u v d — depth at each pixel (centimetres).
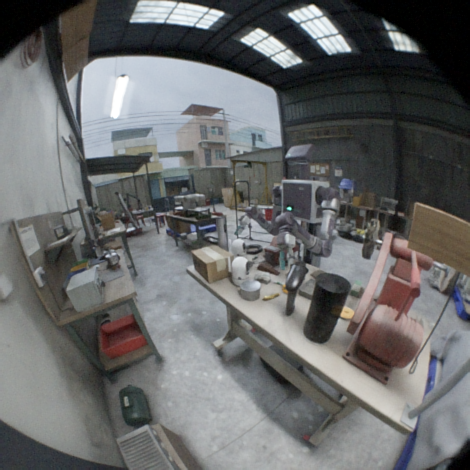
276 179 763.2
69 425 39.0
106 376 100.2
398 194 333.5
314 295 41.7
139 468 32.3
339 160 475.6
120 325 132.3
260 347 98.5
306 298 65.1
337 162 486.3
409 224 16.8
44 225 80.4
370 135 326.9
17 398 21.4
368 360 32.9
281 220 72.8
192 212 285.9
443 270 23.3
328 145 480.4
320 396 63.8
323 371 36.8
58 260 96.8
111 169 487.5
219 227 91.0
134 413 71.6
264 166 786.7
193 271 95.7
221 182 1082.6
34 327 52.6
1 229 38.5
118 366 104.5
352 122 350.9
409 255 32.8
